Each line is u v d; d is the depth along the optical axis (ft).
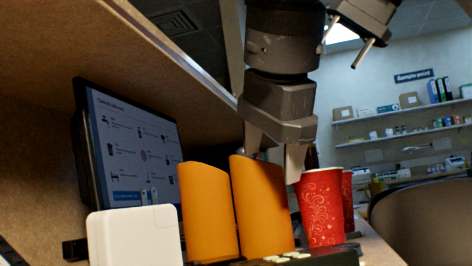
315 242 1.800
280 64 1.413
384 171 16.670
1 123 2.550
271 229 1.751
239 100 1.689
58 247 2.868
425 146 16.175
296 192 1.873
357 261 1.137
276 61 1.412
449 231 3.256
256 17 1.393
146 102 3.270
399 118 16.965
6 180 2.509
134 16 2.019
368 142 16.661
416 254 3.399
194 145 5.708
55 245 2.841
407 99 16.256
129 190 2.537
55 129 3.075
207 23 13.447
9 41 1.904
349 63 17.788
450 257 3.225
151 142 3.057
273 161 12.400
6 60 2.106
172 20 12.840
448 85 15.903
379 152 16.961
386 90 17.249
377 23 2.254
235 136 5.442
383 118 17.124
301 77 1.515
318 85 17.987
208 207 1.830
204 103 3.552
